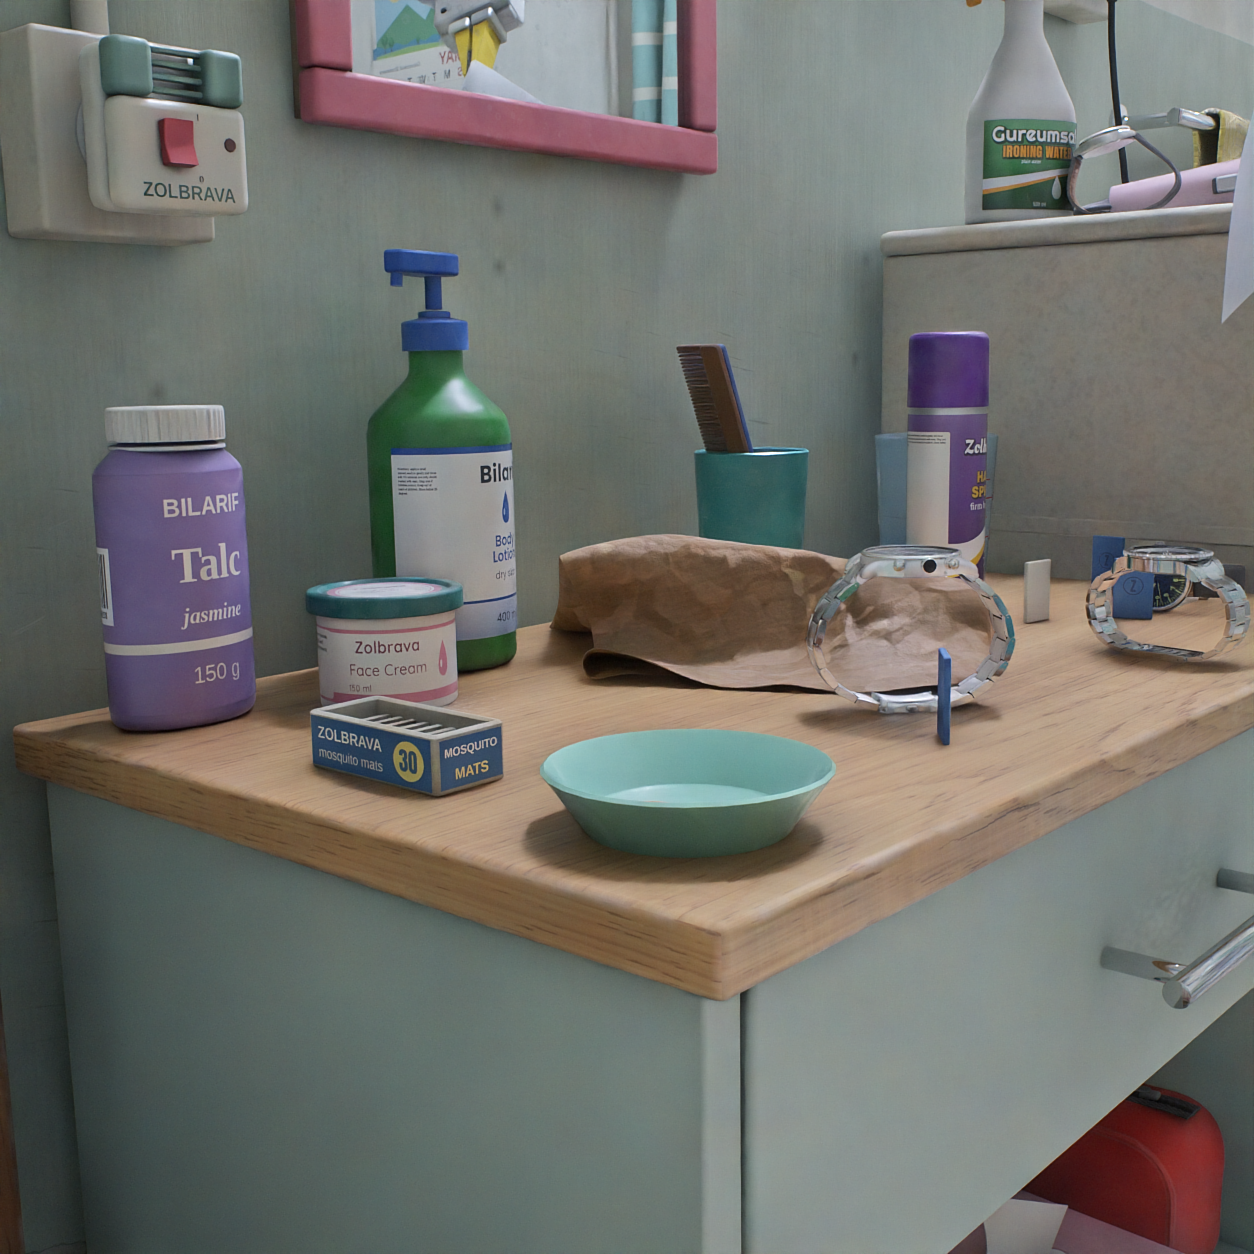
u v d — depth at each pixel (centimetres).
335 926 53.9
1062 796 55.1
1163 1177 91.5
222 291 74.0
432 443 72.8
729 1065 43.9
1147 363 101.2
